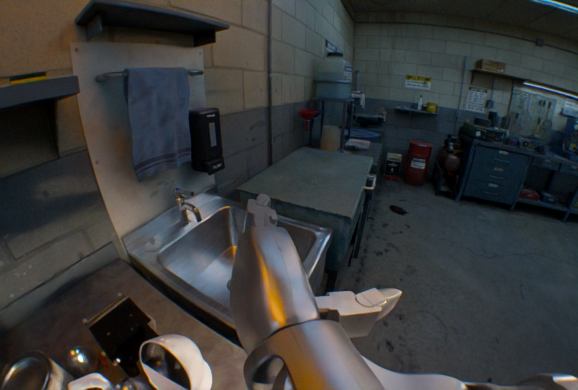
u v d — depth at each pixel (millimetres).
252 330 102
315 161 1268
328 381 63
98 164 486
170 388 236
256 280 114
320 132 2153
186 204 704
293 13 1288
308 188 937
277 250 131
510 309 1075
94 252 483
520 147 2044
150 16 424
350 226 855
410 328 1128
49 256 376
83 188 458
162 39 579
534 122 2238
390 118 3334
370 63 3155
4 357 189
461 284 1385
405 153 3417
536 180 2465
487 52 2292
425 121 3094
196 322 404
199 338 371
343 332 93
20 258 307
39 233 353
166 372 239
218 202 919
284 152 1568
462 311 1167
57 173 389
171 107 593
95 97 442
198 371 250
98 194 500
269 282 111
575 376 479
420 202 2636
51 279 365
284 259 126
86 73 403
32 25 254
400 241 1944
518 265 1437
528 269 1365
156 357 245
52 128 337
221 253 899
